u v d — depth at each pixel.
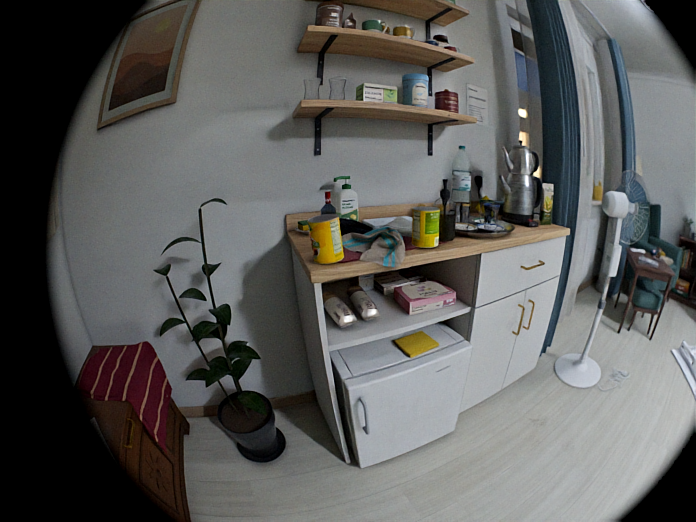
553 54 0.975
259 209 0.947
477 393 1.104
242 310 0.999
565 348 1.577
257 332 1.049
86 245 0.550
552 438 0.911
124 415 0.368
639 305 1.502
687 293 1.686
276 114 0.878
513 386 1.321
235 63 0.733
